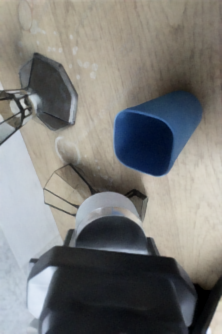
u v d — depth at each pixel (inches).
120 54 14.11
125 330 5.14
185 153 14.63
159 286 7.55
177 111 10.88
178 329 6.47
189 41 12.04
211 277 17.64
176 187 15.95
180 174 15.40
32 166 23.04
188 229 16.89
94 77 15.62
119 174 17.99
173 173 15.63
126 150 12.29
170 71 13.09
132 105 15.09
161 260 8.54
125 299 6.95
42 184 23.51
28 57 17.73
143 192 17.54
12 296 22.28
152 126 13.50
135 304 6.82
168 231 17.89
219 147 13.46
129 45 13.62
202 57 12.04
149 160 12.11
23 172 22.41
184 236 17.32
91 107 16.73
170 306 6.89
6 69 19.41
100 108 16.39
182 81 12.99
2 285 21.59
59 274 7.58
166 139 13.32
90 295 6.96
